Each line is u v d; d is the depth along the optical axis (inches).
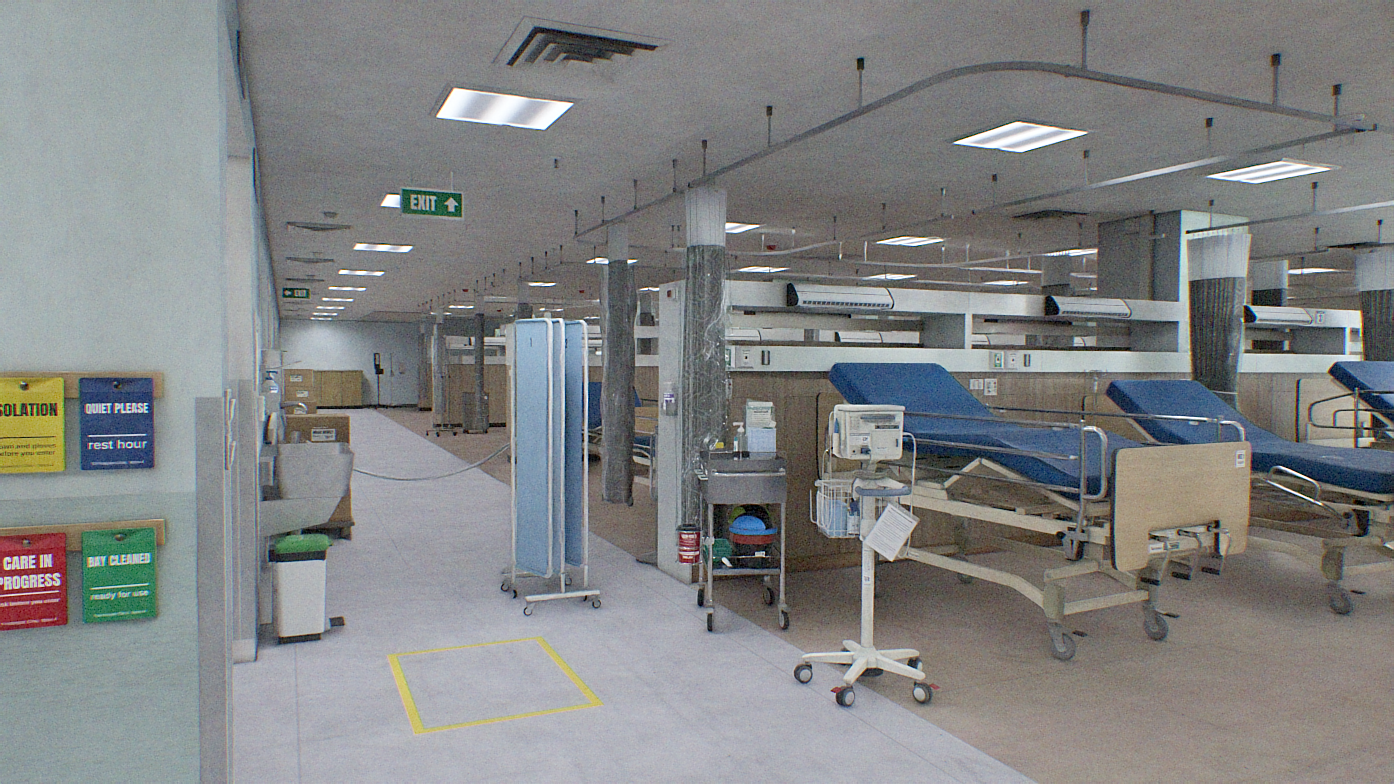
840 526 157.03
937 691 153.72
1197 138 208.50
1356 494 196.71
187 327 84.05
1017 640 182.49
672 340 234.55
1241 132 202.90
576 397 211.70
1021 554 265.43
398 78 152.72
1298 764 126.41
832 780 120.62
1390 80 165.46
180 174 83.39
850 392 218.12
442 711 143.52
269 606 190.97
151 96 82.25
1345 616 201.65
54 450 78.95
